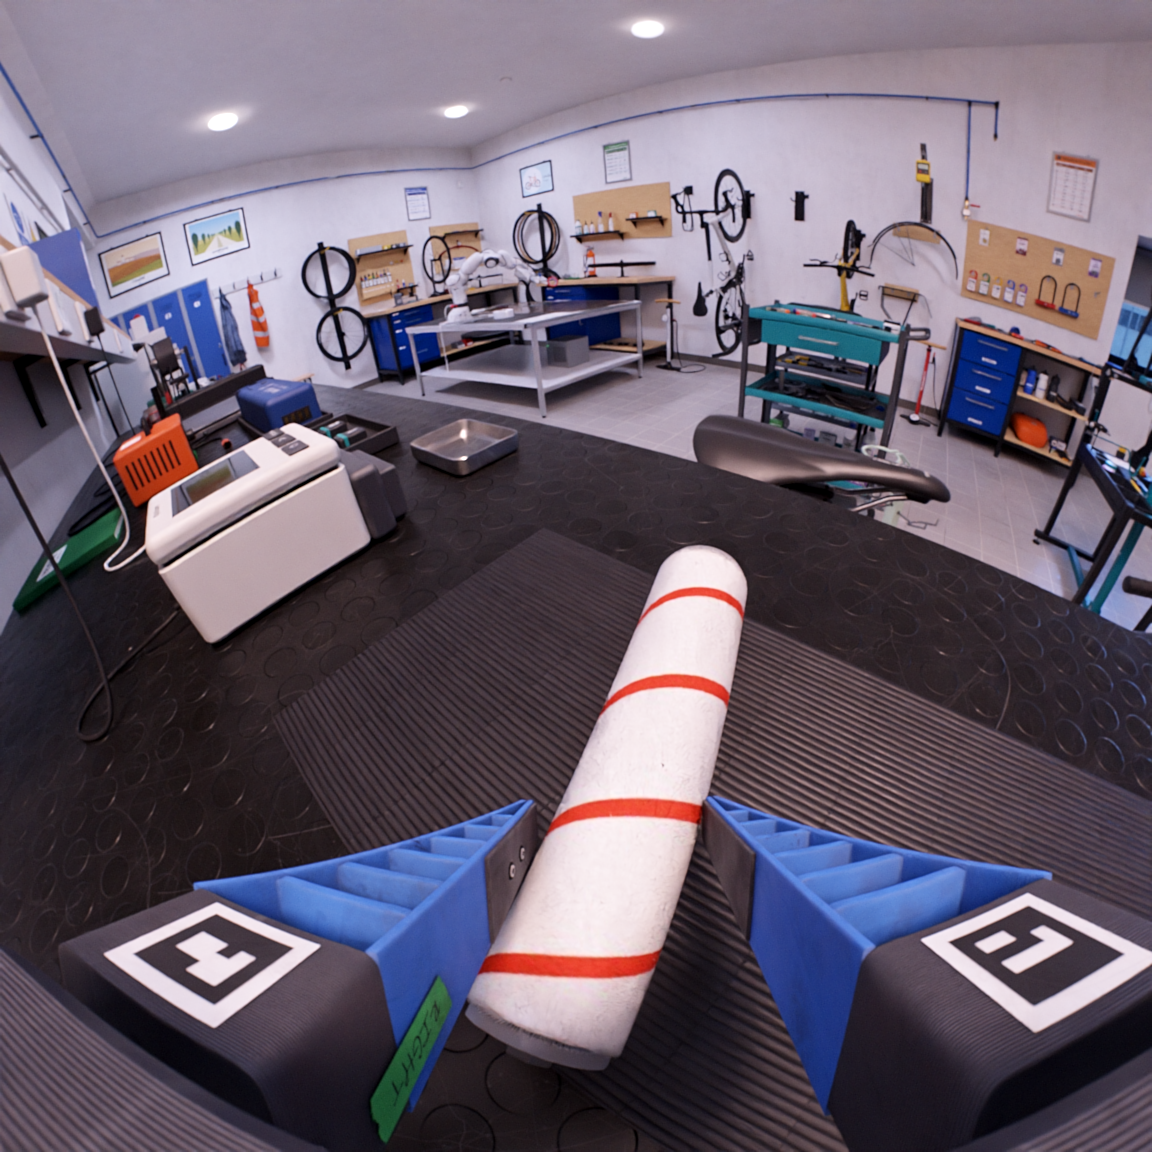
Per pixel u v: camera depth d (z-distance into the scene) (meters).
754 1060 0.075
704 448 0.406
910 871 0.051
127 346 1.068
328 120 2.375
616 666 0.214
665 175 3.294
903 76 1.523
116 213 1.880
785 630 0.226
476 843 0.084
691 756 0.132
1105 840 0.086
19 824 0.110
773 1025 0.083
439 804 0.161
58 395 0.745
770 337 1.665
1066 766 0.120
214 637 0.237
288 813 0.156
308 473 0.261
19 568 0.369
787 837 0.079
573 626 0.238
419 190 4.173
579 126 3.402
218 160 2.208
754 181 2.856
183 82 1.046
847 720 0.173
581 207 4.027
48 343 0.220
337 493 0.282
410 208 4.221
